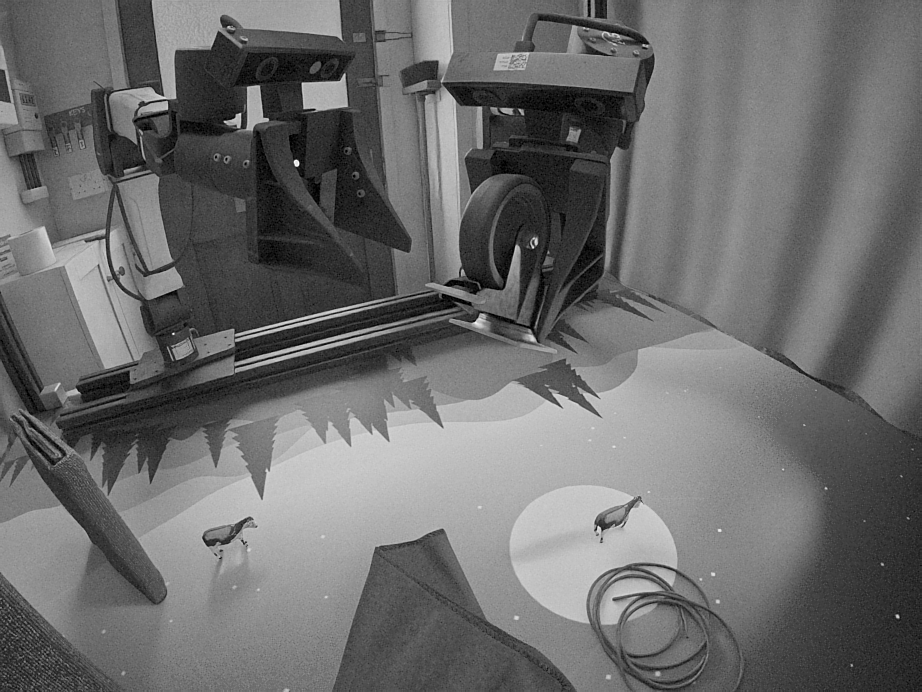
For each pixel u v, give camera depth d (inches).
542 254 11.53
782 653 10.89
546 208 11.00
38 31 35.75
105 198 50.07
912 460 17.11
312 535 17.35
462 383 27.25
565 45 54.30
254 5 47.79
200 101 10.55
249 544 16.81
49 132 41.49
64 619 12.44
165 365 26.31
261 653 12.56
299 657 12.55
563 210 11.44
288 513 18.42
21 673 6.77
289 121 10.71
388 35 56.85
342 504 18.92
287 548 16.71
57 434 23.23
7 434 22.60
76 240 43.81
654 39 28.85
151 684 10.95
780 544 14.80
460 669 11.93
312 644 13.01
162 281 23.15
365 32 55.35
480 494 19.21
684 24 25.84
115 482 19.70
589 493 18.77
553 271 11.05
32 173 40.01
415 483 19.99
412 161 67.92
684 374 26.69
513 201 10.35
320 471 20.83
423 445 22.34
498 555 16.27
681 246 34.24
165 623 13.13
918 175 16.02
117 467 20.75
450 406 25.21
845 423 20.67
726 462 19.46
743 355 28.31
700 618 12.78
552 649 12.64
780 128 22.81
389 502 18.99
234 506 18.70
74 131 44.08
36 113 37.88
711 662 11.28
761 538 15.26
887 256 19.03
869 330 21.37
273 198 10.67
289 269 11.28
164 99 14.45
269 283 67.10
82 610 12.97
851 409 21.70
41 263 32.46
